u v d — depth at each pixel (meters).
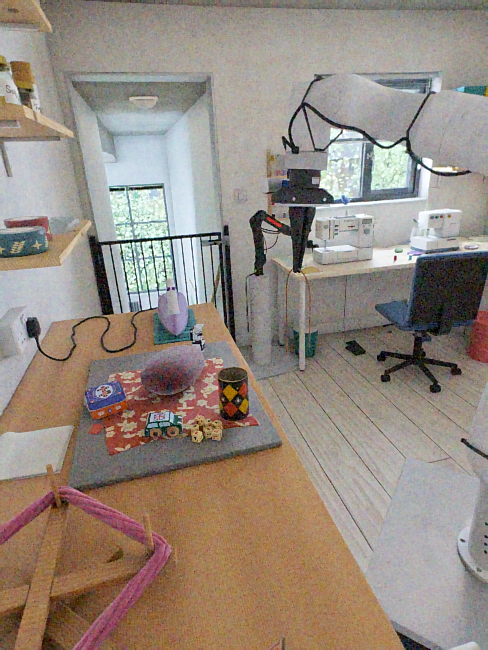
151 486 0.731
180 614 0.525
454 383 2.718
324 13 2.701
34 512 0.605
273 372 2.940
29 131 1.068
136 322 1.492
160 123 6.535
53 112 2.224
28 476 0.771
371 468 2.022
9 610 0.494
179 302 1.433
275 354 3.208
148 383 0.933
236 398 0.856
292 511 0.665
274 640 0.493
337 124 0.626
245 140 2.850
